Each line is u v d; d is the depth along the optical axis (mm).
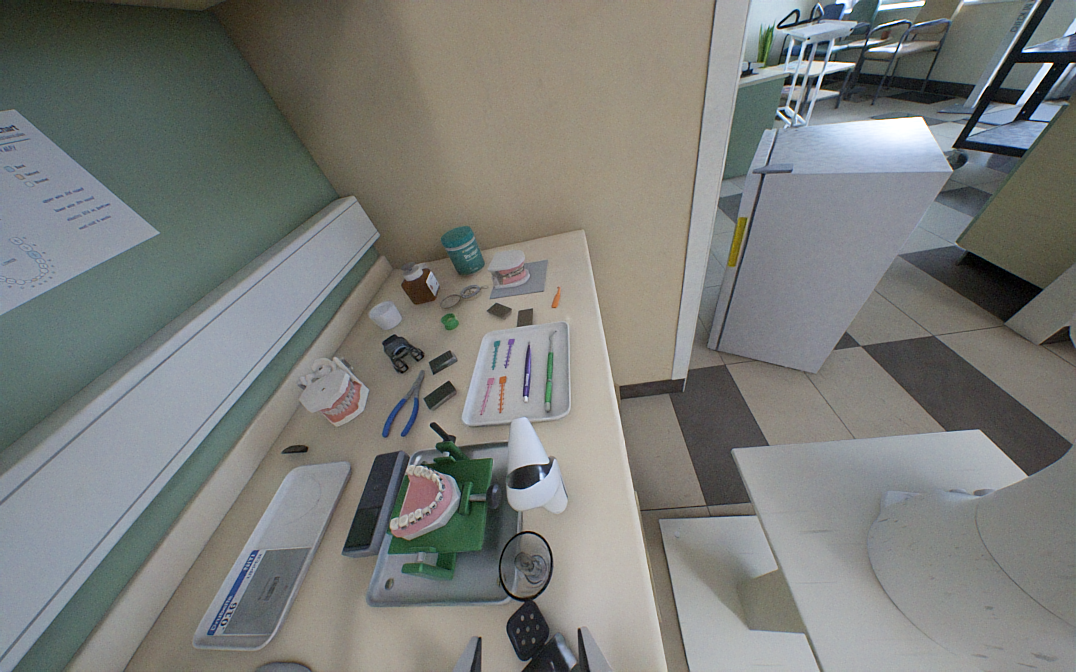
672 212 792
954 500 298
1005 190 1322
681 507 1074
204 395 389
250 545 380
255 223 539
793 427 1179
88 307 339
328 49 556
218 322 417
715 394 1348
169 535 368
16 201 300
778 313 1194
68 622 292
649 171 719
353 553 335
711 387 1376
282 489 429
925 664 288
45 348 306
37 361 300
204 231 461
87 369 331
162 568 357
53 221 322
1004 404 1070
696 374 1441
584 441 390
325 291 600
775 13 4590
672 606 899
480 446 408
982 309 1349
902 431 1085
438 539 297
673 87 605
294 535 381
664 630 867
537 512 342
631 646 252
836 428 1141
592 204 775
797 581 349
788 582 350
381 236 831
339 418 495
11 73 305
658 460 1204
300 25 532
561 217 799
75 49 353
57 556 264
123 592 328
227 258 487
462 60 572
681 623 861
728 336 1399
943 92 3201
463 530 298
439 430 345
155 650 324
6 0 306
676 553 976
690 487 1112
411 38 548
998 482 369
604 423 402
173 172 433
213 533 410
